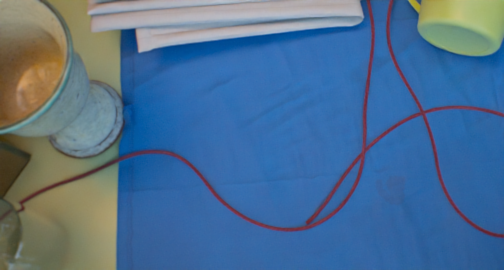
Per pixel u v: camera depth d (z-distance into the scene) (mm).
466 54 590
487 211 566
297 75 598
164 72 599
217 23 582
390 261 554
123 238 559
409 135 584
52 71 512
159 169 575
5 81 503
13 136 583
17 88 508
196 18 566
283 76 598
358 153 579
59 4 617
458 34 556
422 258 555
